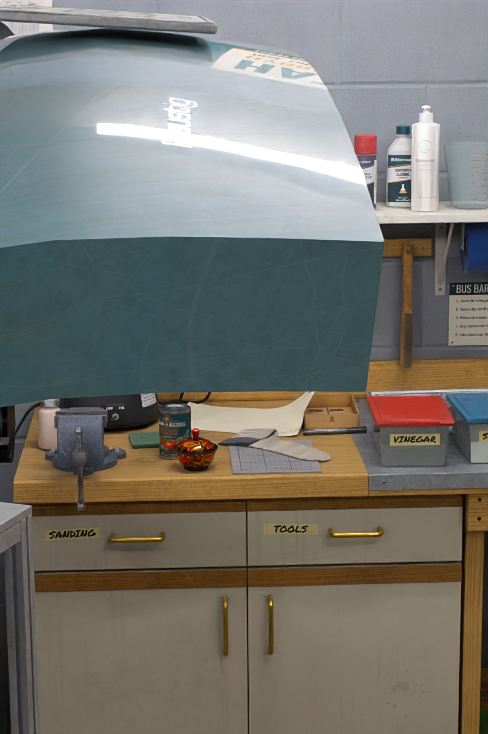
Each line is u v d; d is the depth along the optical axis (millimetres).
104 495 3274
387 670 3437
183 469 3338
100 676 3410
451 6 3741
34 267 665
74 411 3288
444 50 3761
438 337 3906
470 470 3315
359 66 3760
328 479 3289
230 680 3425
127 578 3365
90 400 3608
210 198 723
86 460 3190
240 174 758
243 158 781
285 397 3897
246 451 3453
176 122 826
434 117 3793
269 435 3570
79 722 3429
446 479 3300
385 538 3374
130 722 3435
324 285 708
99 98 858
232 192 734
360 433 3600
